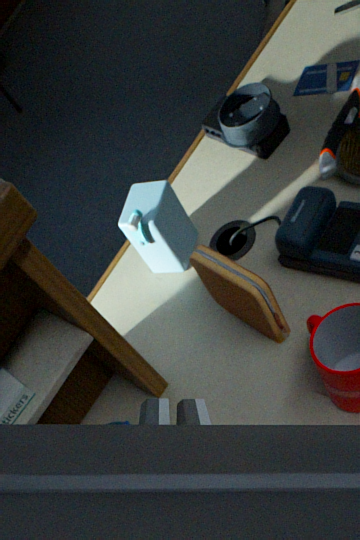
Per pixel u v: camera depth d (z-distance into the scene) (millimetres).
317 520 90
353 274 651
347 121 723
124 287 830
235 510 92
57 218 2166
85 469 98
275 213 752
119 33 2387
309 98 791
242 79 865
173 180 859
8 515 89
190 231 778
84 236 2063
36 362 613
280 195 758
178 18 2240
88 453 104
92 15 2526
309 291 690
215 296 715
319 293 683
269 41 865
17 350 633
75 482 96
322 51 809
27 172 2353
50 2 2730
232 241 768
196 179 837
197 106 2022
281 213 747
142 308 801
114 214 2030
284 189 758
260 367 686
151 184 723
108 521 88
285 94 814
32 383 605
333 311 558
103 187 2105
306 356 663
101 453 104
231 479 98
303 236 653
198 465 101
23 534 85
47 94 2478
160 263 783
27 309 633
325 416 629
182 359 741
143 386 717
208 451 106
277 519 90
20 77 2626
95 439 109
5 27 2842
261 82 843
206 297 757
